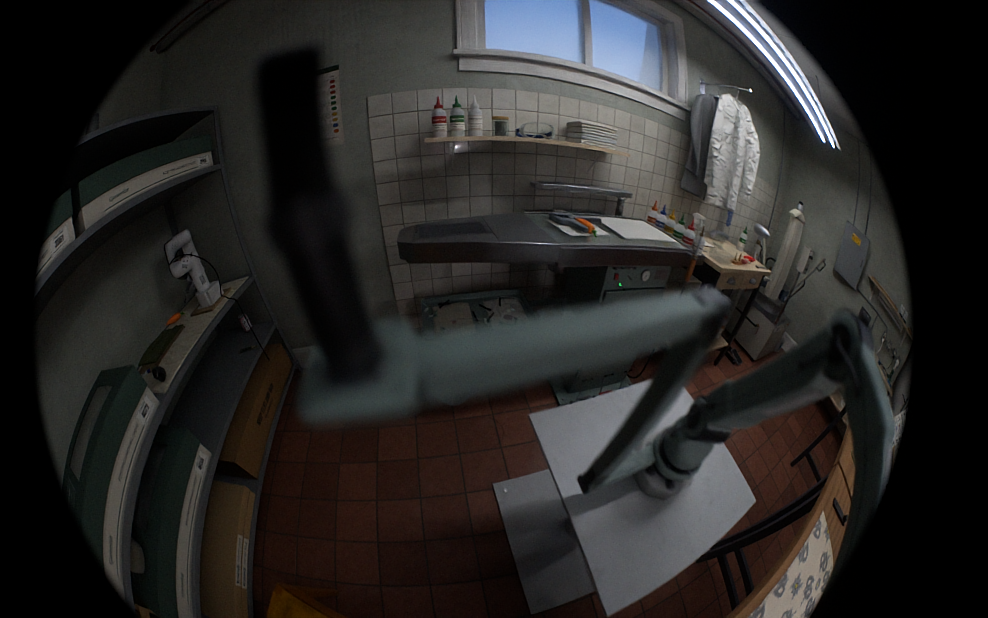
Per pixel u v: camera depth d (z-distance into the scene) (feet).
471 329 0.494
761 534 1.231
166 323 2.799
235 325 4.620
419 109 3.002
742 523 2.305
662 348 4.951
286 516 3.065
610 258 2.998
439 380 0.440
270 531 2.788
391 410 0.366
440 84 2.796
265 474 3.572
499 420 4.680
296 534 2.867
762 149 3.211
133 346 1.913
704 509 1.324
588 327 0.495
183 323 2.771
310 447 4.136
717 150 2.617
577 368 0.522
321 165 0.221
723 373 5.095
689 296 0.591
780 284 4.267
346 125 2.942
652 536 1.294
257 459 3.300
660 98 2.893
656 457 1.511
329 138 2.995
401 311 5.221
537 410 4.811
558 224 3.367
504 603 2.334
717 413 1.025
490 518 3.346
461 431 4.524
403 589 2.472
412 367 0.421
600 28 2.230
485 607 2.299
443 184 3.838
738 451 3.445
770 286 4.513
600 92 2.975
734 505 1.241
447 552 2.948
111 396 0.861
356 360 0.375
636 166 3.883
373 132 3.102
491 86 2.901
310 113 0.178
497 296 4.697
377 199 3.815
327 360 0.369
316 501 3.374
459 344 0.465
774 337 4.708
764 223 4.830
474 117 2.910
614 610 0.931
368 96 2.720
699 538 1.154
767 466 2.919
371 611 2.137
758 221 4.780
